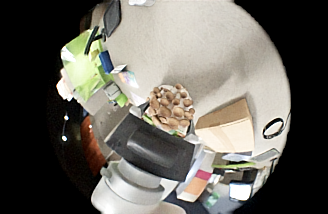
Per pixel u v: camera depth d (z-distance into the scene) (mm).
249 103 83
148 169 57
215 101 143
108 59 260
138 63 197
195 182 1011
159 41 114
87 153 1555
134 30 107
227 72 87
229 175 458
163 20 70
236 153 141
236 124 83
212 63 95
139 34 114
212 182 3904
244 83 74
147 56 160
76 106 3227
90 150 1725
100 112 2071
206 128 144
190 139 99
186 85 164
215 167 734
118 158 1627
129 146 63
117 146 63
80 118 3060
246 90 77
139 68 213
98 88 373
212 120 144
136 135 69
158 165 63
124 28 105
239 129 82
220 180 537
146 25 88
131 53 178
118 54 214
